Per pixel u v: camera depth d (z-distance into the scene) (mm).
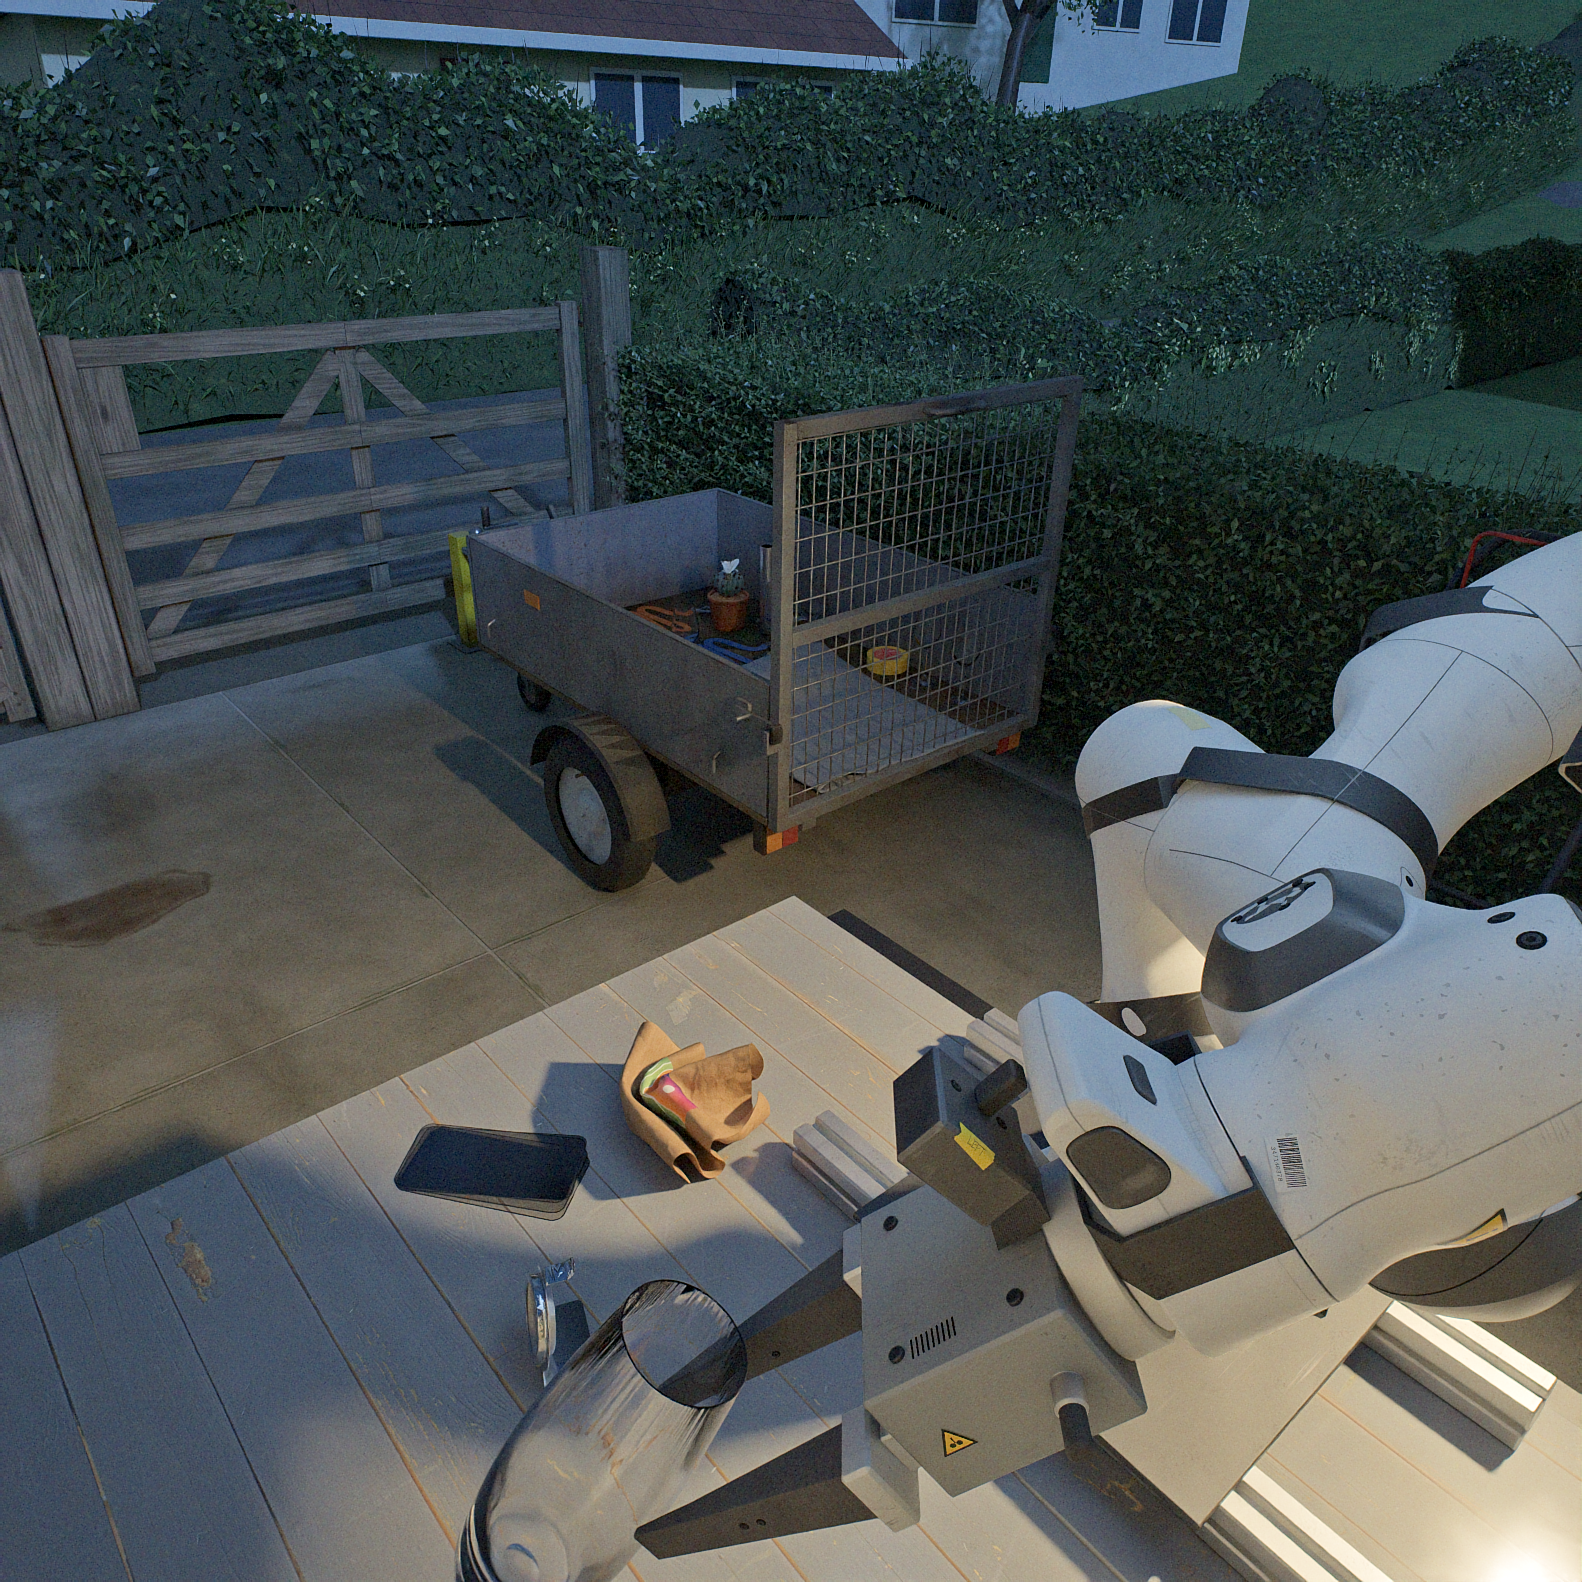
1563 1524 727
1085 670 3238
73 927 2716
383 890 2877
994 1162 379
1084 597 3153
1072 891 2940
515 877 2940
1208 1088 386
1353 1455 763
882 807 3293
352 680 3976
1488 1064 344
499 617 3092
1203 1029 708
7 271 3103
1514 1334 1857
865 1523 719
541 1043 1093
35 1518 710
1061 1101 360
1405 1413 790
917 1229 446
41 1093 2248
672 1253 890
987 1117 397
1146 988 726
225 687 3903
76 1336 818
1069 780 3464
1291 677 2783
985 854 3085
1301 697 2770
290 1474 737
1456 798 634
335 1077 2303
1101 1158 362
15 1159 2103
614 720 2735
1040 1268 392
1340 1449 766
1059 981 2621
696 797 3319
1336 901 427
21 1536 701
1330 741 644
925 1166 380
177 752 3489
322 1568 689
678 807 3267
